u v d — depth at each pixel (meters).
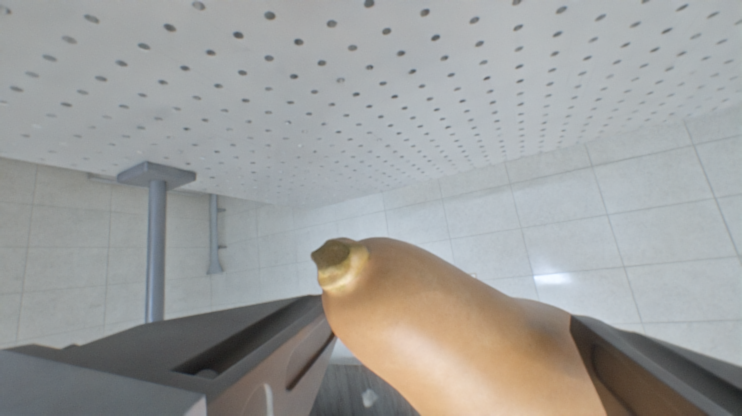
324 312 0.075
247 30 0.181
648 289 1.087
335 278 0.064
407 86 0.259
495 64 0.244
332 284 0.064
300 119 0.291
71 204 1.533
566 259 1.209
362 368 1.427
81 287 1.499
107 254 1.620
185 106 0.247
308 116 0.287
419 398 0.070
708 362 0.056
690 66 0.286
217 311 0.071
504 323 0.073
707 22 0.227
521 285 1.267
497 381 0.067
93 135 0.272
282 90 0.242
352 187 0.553
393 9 0.179
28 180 1.414
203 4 0.165
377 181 0.535
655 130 1.142
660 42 0.243
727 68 0.298
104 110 0.239
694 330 1.020
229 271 2.050
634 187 1.146
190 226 2.066
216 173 0.400
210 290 2.093
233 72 0.215
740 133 1.039
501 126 0.367
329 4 0.170
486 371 0.066
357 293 0.063
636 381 0.055
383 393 1.422
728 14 0.221
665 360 0.060
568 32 0.218
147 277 0.338
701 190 1.062
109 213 1.668
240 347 0.060
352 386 1.492
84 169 0.338
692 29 0.232
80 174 1.592
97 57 0.186
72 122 0.249
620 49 0.246
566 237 1.220
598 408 0.074
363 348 0.065
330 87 0.247
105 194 1.671
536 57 0.242
